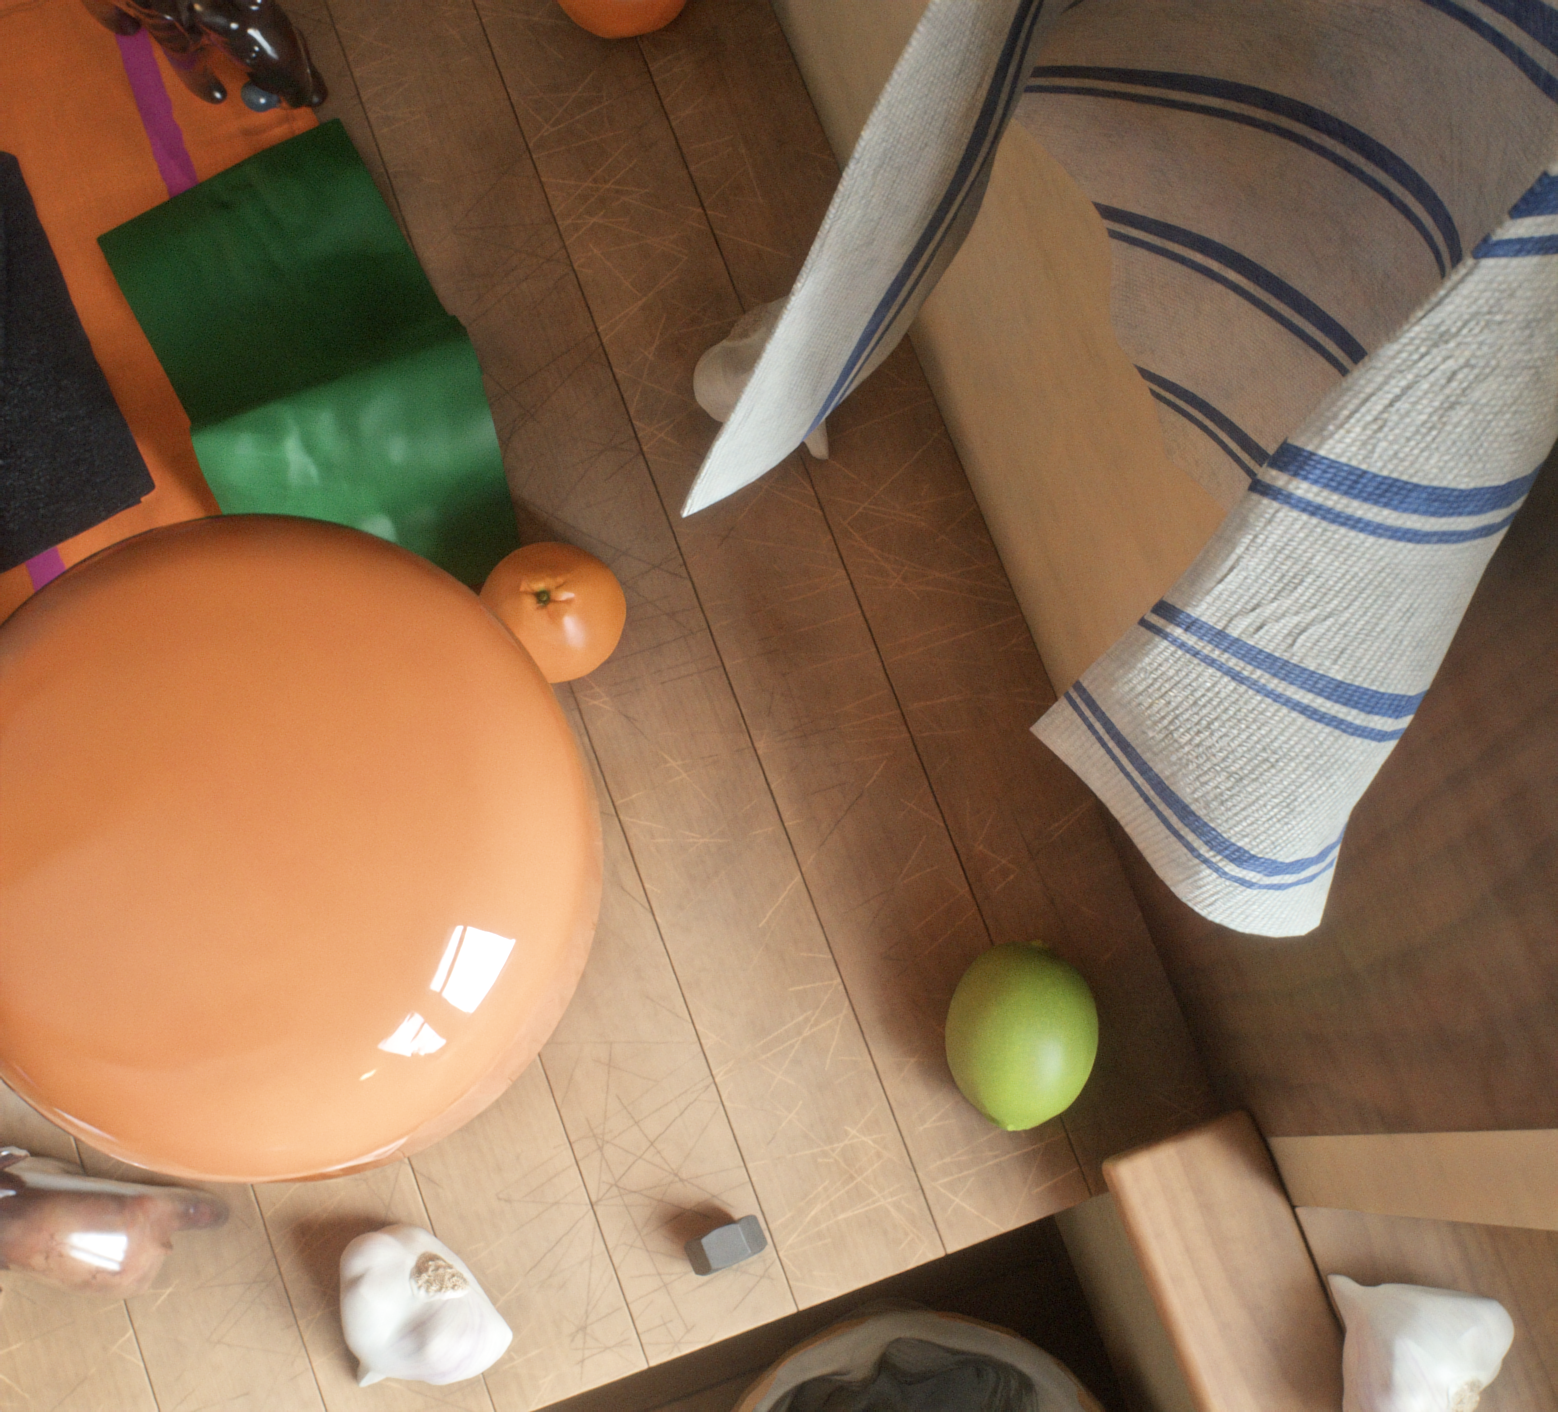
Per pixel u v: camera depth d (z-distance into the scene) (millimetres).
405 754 567
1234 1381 790
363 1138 575
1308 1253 801
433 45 955
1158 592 689
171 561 583
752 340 878
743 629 901
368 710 569
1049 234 664
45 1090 563
